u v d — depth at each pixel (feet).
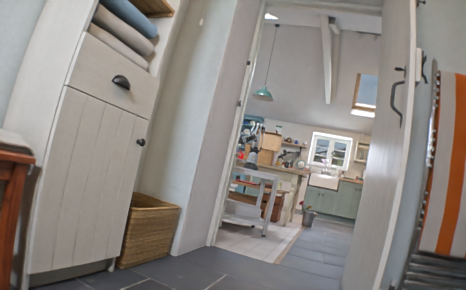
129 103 3.513
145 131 3.920
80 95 2.767
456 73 3.843
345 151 21.393
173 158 5.610
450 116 3.737
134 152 3.768
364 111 19.016
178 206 5.128
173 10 4.107
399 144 2.941
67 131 2.686
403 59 3.272
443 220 3.514
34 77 2.822
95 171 3.143
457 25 4.243
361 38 13.981
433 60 4.072
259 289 4.407
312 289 4.787
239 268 5.329
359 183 18.051
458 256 3.327
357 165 19.992
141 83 3.658
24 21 2.909
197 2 6.180
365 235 3.938
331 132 21.093
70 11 2.831
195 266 4.905
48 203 2.560
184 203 5.358
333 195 18.387
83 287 2.993
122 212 3.701
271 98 15.366
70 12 2.826
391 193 2.887
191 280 4.207
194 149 5.498
